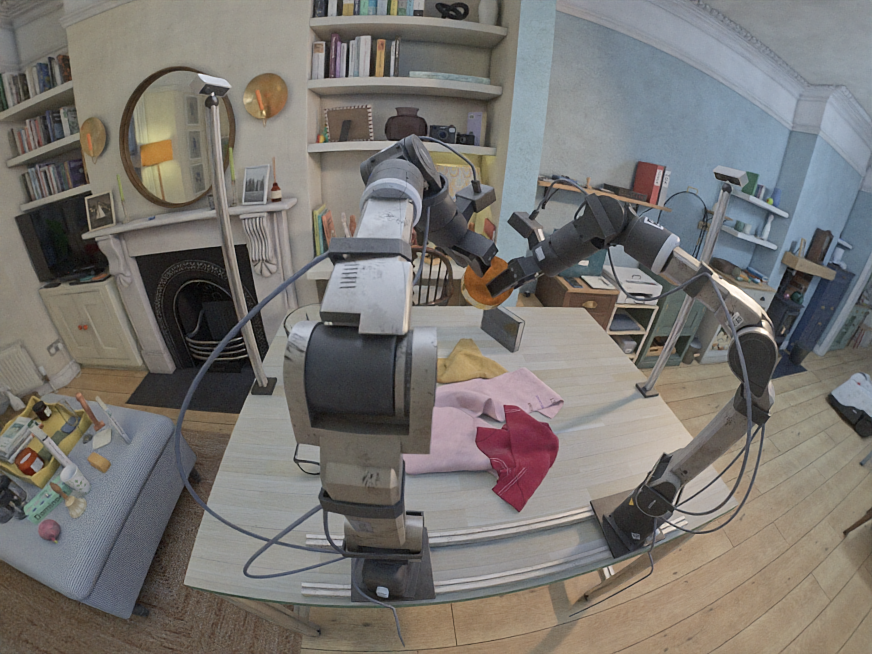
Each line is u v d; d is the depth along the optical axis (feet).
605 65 4.747
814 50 2.737
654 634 2.578
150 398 5.502
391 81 4.112
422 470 1.974
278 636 2.587
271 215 4.807
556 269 1.499
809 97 4.233
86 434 2.833
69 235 4.233
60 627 1.604
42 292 4.399
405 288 0.667
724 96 4.904
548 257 1.473
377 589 1.183
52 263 4.305
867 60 2.018
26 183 3.399
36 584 1.836
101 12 2.241
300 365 0.585
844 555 2.507
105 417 3.167
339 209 6.103
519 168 4.552
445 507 1.811
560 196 6.379
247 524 1.535
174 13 2.705
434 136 4.854
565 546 1.571
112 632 1.885
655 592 3.089
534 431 2.222
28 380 4.219
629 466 2.052
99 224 4.031
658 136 5.612
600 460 2.116
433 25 3.636
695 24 3.947
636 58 4.607
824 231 5.757
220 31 3.112
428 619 3.053
